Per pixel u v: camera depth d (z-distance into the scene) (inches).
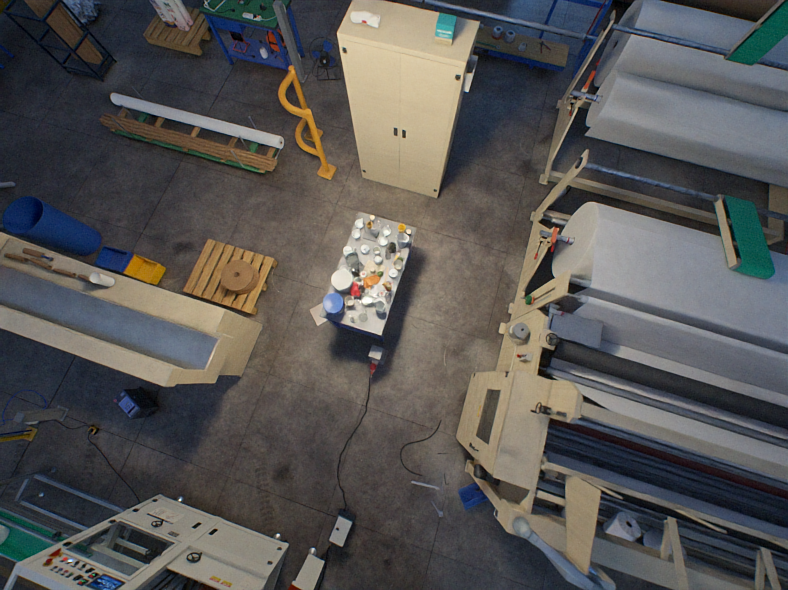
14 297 122.00
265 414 150.54
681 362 123.76
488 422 139.38
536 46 194.03
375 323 126.47
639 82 141.01
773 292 110.52
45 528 111.21
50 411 145.19
